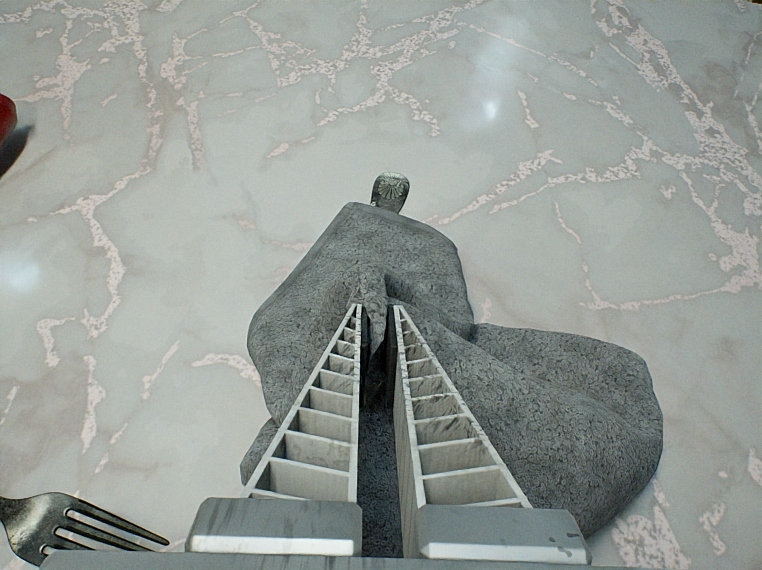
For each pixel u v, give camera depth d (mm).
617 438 221
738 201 361
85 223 326
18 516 235
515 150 378
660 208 355
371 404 215
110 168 350
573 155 378
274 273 313
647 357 296
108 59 408
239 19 444
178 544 236
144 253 316
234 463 255
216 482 250
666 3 487
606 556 242
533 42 447
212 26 437
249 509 99
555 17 468
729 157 384
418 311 222
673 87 423
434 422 135
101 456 254
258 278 311
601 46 448
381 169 362
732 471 265
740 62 444
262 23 443
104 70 401
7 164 348
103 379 274
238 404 270
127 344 285
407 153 371
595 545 244
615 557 242
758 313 315
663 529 249
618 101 411
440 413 148
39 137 362
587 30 459
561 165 372
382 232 317
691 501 256
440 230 336
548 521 100
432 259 301
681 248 338
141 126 372
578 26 462
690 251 337
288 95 397
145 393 271
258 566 82
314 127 380
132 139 365
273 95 396
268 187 348
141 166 353
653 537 247
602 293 317
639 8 481
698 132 396
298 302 284
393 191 349
